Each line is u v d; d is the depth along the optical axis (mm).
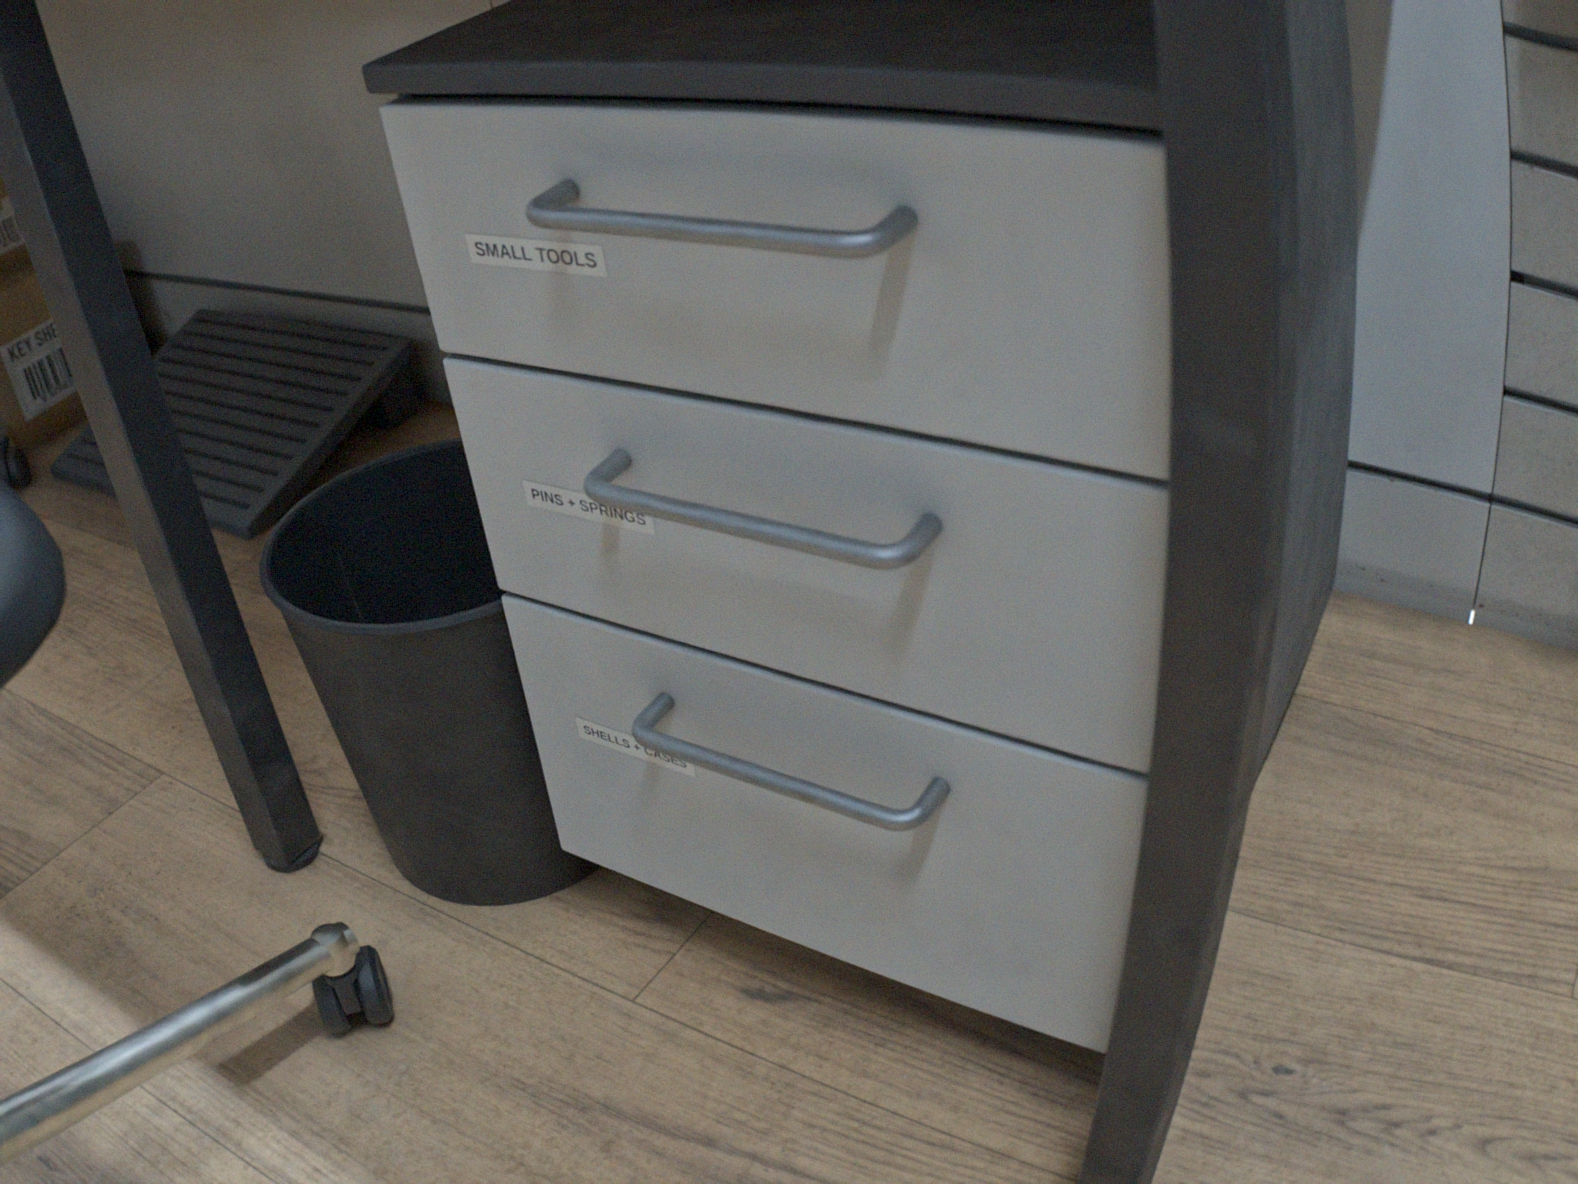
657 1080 891
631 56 619
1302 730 975
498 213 714
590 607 822
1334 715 975
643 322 686
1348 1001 750
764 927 864
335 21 1598
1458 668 957
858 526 658
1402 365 956
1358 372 992
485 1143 880
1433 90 822
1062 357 540
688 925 1002
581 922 1031
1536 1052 619
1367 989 750
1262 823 914
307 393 1754
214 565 1028
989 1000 754
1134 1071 609
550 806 1017
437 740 973
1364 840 859
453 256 751
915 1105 817
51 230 885
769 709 763
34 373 1969
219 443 1759
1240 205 396
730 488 703
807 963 943
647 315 682
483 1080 926
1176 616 487
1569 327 803
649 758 855
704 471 709
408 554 1150
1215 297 418
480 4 1446
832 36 584
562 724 898
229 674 1057
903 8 605
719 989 944
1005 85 497
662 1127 858
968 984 760
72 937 1136
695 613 765
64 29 1952
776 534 646
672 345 681
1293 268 416
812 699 737
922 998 888
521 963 1010
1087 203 499
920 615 658
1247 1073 741
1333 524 931
